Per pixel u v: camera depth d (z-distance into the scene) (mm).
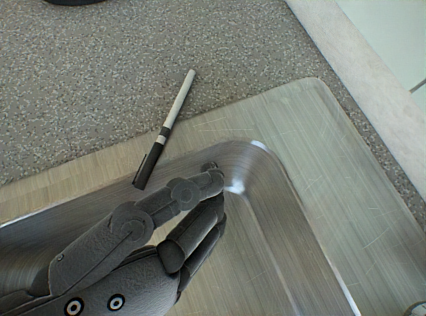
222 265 363
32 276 323
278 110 262
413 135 221
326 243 215
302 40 301
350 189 233
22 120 254
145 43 294
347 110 267
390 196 230
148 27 303
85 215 278
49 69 278
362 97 262
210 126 254
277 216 297
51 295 108
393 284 205
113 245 119
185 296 347
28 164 237
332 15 259
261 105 264
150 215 131
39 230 262
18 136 247
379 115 249
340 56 270
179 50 291
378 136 257
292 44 299
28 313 101
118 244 120
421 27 175
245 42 298
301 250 261
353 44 248
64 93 267
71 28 300
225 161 305
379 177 237
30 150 242
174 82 275
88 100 264
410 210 230
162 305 134
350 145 250
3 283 282
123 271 117
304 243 248
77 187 228
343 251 213
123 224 123
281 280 357
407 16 182
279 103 265
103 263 115
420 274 208
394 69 207
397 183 239
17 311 101
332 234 218
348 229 220
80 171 233
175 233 139
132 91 269
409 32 185
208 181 148
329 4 258
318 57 292
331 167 241
